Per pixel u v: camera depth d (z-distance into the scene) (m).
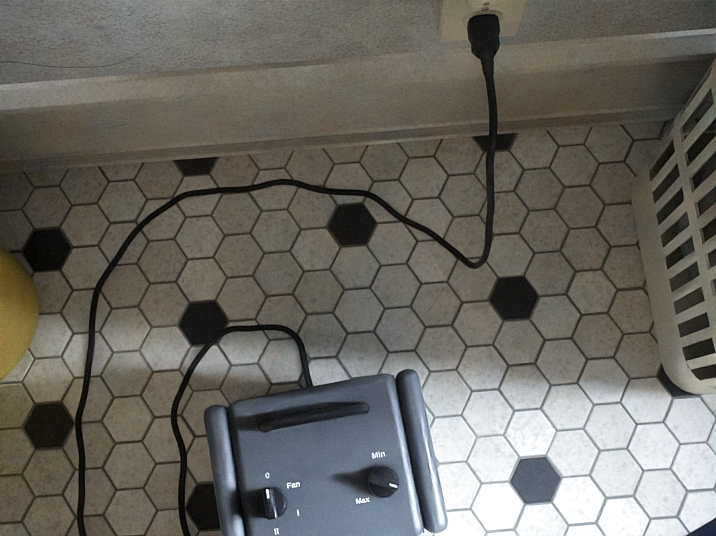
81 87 0.978
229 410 0.849
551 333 1.097
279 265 1.119
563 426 1.074
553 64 0.992
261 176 1.144
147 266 1.121
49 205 1.139
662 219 1.120
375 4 0.872
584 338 1.095
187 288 1.114
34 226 1.134
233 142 1.132
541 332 1.098
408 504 0.826
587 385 1.084
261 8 0.862
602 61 0.993
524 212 1.129
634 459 1.066
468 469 1.065
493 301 1.107
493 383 1.085
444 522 0.825
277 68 0.975
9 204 1.140
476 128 1.138
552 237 1.122
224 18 0.875
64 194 1.143
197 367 1.094
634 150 1.145
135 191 1.142
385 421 0.842
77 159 1.135
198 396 1.087
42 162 1.135
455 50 0.976
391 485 0.806
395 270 1.116
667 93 1.099
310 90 1.001
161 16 0.862
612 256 1.116
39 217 1.136
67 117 1.029
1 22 0.850
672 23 0.959
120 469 1.070
